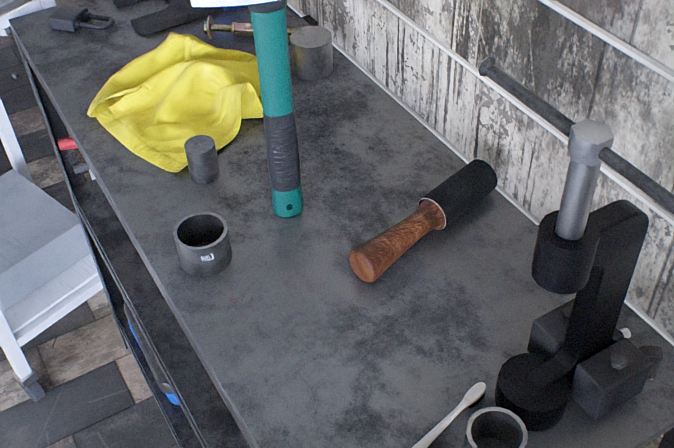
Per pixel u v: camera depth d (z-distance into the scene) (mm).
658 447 910
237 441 1194
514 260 920
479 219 970
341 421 776
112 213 1565
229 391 805
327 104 1152
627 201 654
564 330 783
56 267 1820
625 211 640
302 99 1163
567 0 808
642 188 526
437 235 953
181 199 1016
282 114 879
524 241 941
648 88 758
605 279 682
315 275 914
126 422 1805
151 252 950
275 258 936
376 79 1238
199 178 1030
